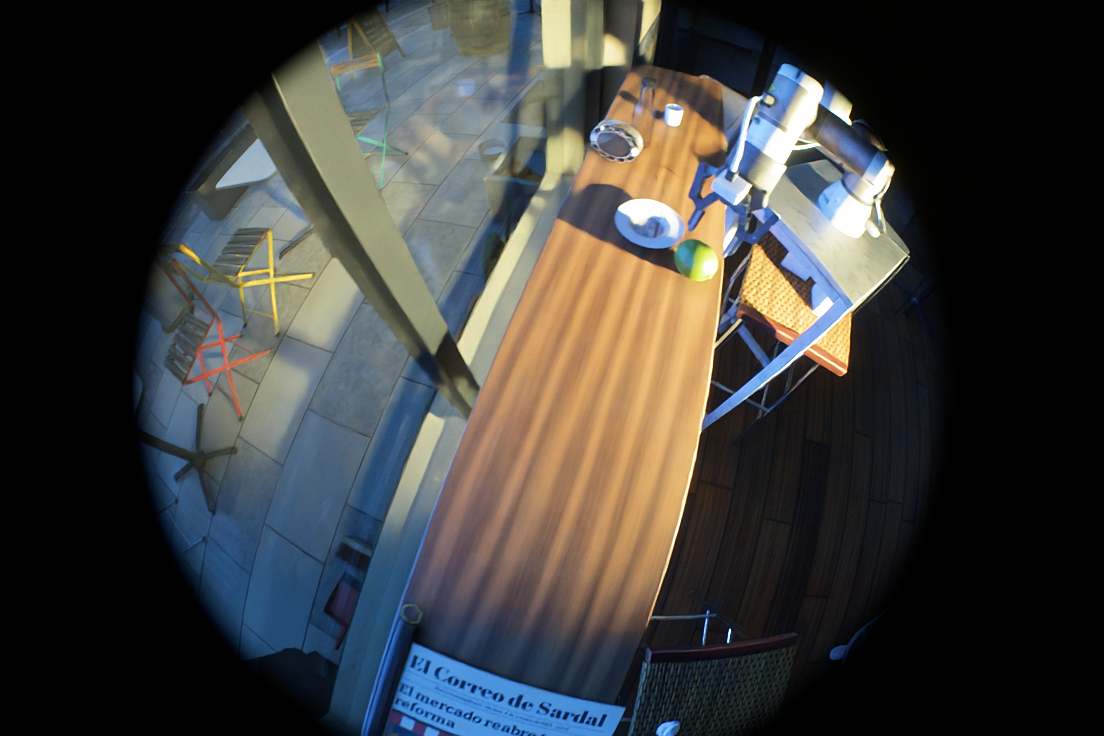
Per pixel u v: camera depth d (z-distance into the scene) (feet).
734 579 4.058
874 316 5.464
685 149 2.269
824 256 1.800
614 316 1.745
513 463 1.507
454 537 1.400
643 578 1.316
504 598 1.306
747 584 4.014
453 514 1.434
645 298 1.779
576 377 1.637
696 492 4.526
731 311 4.645
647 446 1.514
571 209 2.021
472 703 1.107
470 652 1.219
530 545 1.383
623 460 1.497
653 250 1.894
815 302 2.558
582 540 1.384
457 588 1.322
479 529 1.411
